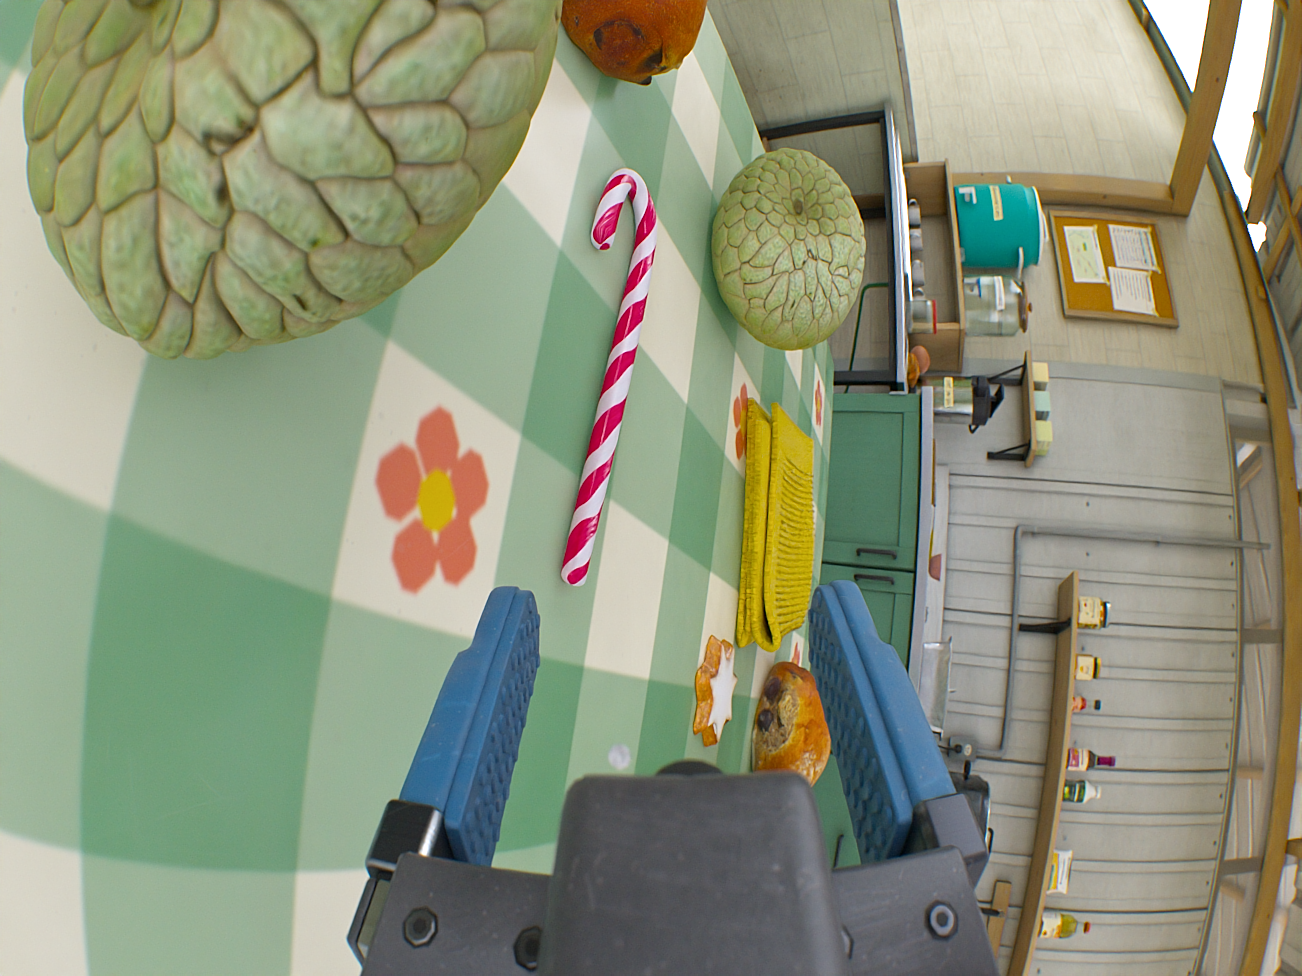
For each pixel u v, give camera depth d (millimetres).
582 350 219
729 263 296
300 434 121
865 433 1652
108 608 78
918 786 72
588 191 217
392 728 146
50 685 65
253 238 56
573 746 223
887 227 1774
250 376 108
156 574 89
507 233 179
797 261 281
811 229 280
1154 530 1393
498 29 58
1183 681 1201
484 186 81
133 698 82
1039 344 1835
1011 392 1883
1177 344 1406
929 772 73
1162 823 1125
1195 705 1142
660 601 284
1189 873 981
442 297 157
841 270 283
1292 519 877
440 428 160
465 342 167
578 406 218
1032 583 1696
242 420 107
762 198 277
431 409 157
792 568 443
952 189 1893
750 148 394
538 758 204
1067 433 1705
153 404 87
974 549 1866
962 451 1971
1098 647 1475
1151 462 1444
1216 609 1146
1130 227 1580
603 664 240
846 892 54
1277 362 980
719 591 354
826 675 109
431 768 83
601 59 203
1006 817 1553
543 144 192
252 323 69
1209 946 1549
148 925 78
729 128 355
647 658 274
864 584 1548
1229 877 1486
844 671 99
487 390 176
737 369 369
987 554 1830
